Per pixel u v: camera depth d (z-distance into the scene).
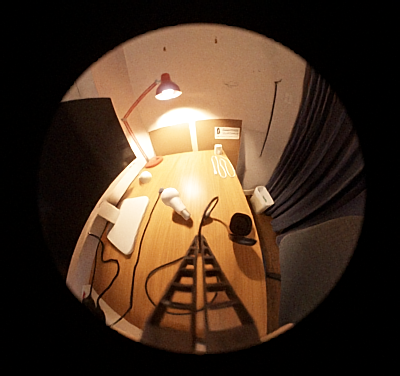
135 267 0.116
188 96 0.324
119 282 0.074
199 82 0.251
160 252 0.153
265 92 0.229
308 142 0.267
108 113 0.103
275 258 0.478
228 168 0.359
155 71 0.155
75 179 0.060
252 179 0.883
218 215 0.214
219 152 0.459
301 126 0.266
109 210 0.175
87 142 0.075
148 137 0.525
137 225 0.191
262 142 0.531
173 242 0.172
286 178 0.593
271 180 0.809
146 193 0.300
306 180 0.341
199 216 0.218
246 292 0.075
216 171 0.350
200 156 0.469
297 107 0.204
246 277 0.099
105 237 0.159
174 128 0.491
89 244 0.103
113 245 0.147
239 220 0.182
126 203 0.254
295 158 0.422
